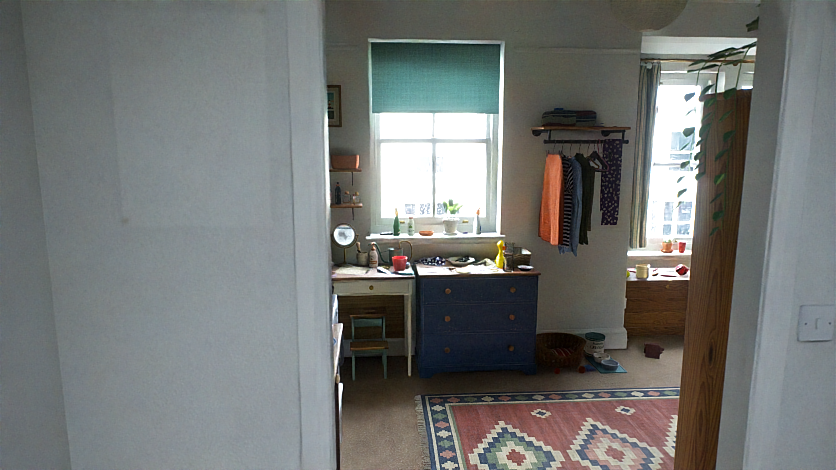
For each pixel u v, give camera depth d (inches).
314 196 45.52
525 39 163.84
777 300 50.45
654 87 193.72
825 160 49.34
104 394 47.22
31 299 42.69
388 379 157.88
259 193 45.60
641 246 204.66
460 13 161.07
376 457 118.82
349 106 162.66
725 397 56.24
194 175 44.93
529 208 172.26
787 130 48.17
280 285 46.99
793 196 48.92
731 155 59.75
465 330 157.81
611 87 168.32
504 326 158.62
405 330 172.06
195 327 46.95
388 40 163.36
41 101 43.05
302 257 46.09
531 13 162.78
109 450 48.05
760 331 51.34
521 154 169.30
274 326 47.52
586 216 153.42
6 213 39.89
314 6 43.25
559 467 114.93
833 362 52.71
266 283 46.86
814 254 50.73
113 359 46.79
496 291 156.71
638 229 201.82
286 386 48.48
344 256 165.51
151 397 47.61
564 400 144.73
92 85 43.17
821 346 52.33
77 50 42.68
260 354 47.81
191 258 45.98
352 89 161.95
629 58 167.36
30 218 42.70
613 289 178.99
